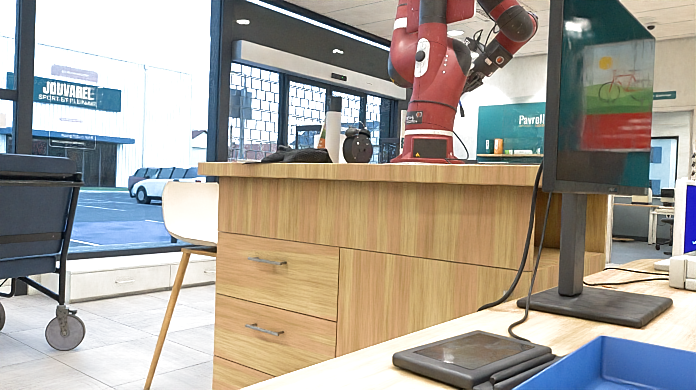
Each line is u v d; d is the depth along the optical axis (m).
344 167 1.555
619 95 0.928
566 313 0.848
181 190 2.570
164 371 2.723
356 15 6.681
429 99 1.569
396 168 1.447
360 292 1.616
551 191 0.716
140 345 3.127
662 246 10.506
